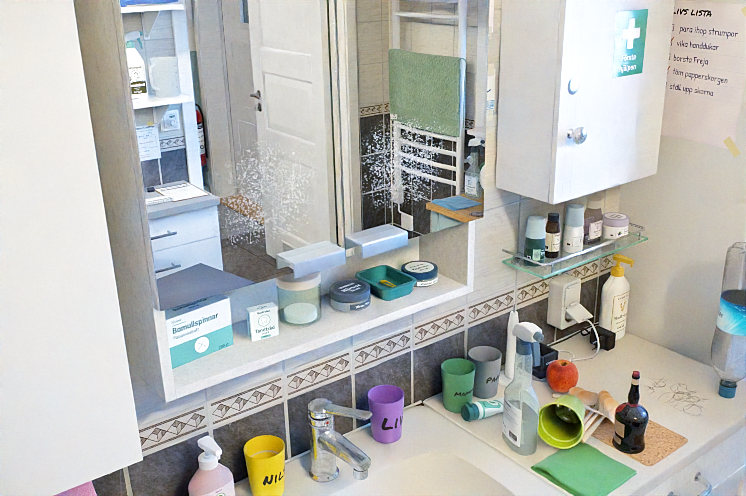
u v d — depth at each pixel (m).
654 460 1.449
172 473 1.324
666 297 1.864
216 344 1.207
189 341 1.170
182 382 1.123
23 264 0.831
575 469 1.419
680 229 1.790
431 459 1.494
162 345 1.073
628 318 1.971
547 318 1.861
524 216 1.708
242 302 1.301
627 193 1.885
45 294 0.854
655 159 1.676
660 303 1.882
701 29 1.636
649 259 1.878
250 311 1.222
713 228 1.723
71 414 0.912
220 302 1.193
